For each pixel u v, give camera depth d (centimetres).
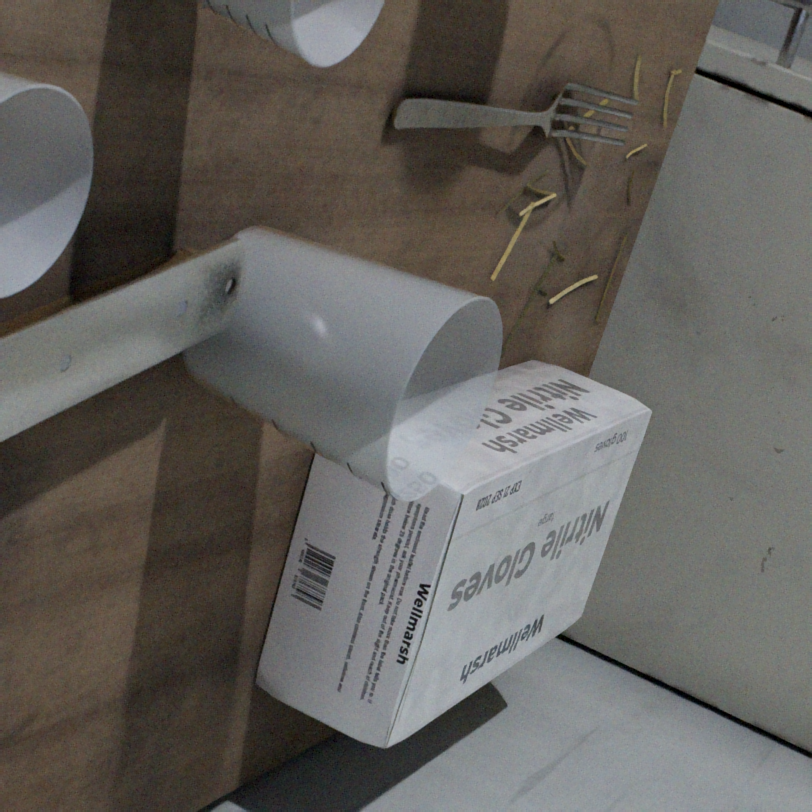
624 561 106.6
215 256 53.1
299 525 70.9
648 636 107.0
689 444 103.7
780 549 103.2
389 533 69.5
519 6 69.7
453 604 72.5
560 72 76.1
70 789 63.2
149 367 56.3
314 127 59.4
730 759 101.2
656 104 88.7
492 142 72.9
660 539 105.5
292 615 72.1
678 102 91.5
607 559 106.9
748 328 101.2
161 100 50.8
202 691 69.8
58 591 56.9
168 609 64.4
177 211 54.0
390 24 61.0
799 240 99.2
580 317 91.9
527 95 74.0
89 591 58.7
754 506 103.2
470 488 68.7
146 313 50.9
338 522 70.2
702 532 104.6
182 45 50.5
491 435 74.9
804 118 97.7
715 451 103.3
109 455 56.4
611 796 91.4
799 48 173.1
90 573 58.3
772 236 99.6
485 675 80.6
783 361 100.9
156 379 57.0
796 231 99.1
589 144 82.8
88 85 47.4
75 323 47.8
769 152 98.7
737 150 99.3
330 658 71.9
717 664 105.9
